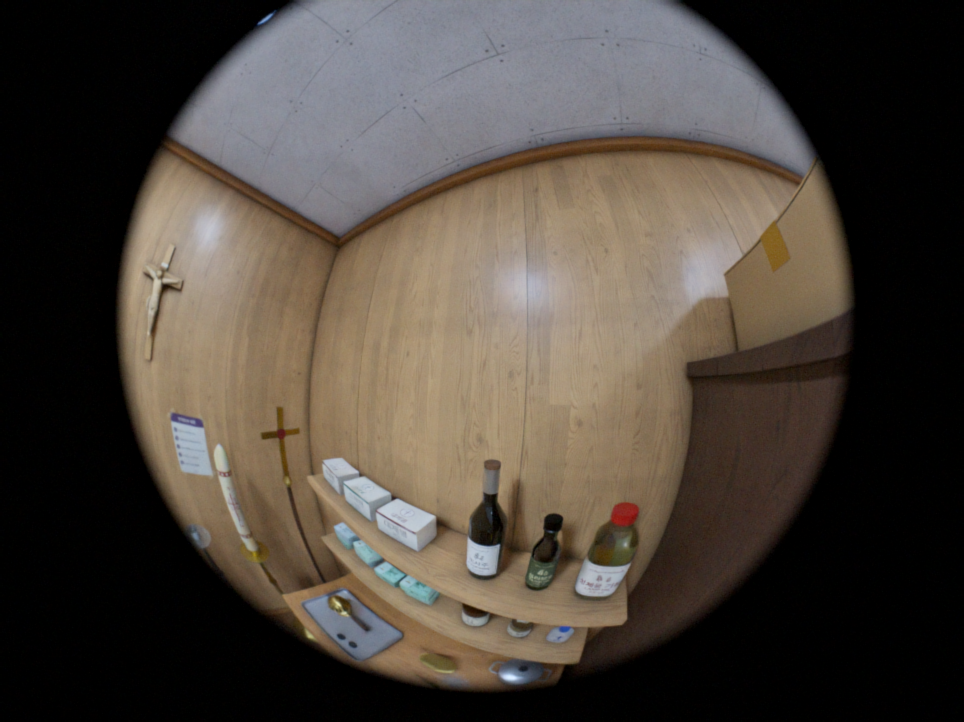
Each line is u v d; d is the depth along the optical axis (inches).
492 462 12.32
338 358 30.33
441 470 17.76
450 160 24.93
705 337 10.93
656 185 15.14
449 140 21.54
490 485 11.47
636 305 14.39
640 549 7.45
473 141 21.77
